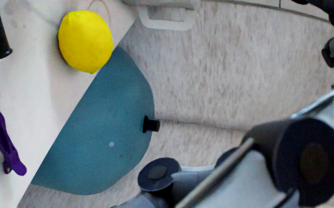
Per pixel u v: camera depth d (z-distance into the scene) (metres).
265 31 0.626
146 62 0.837
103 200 0.899
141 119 0.697
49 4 0.340
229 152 0.085
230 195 0.053
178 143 0.965
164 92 0.919
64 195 0.931
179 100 0.928
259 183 0.051
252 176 0.052
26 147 0.380
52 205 0.919
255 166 0.052
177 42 0.744
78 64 0.381
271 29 0.615
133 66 0.679
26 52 0.333
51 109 0.411
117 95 0.611
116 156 0.660
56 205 0.917
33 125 0.383
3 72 0.308
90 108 0.586
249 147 0.056
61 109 0.433
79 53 0.364
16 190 0.379
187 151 0.943
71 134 0.587
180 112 0.974
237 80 0.786
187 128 0.992
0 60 0.297
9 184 0.363
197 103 0.914
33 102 0.371
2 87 0.313
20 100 0.348
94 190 0.732
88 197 0.913
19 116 0.353
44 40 0.356
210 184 0.056
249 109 0.861
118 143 0.641
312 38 0.586
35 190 0.960
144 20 0.546
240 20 0.626
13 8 0.286
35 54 0.349
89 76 0.483
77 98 0.466
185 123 1.004
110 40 0.379
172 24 0.534
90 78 0.487
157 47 0.778
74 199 0.917
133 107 0.646
